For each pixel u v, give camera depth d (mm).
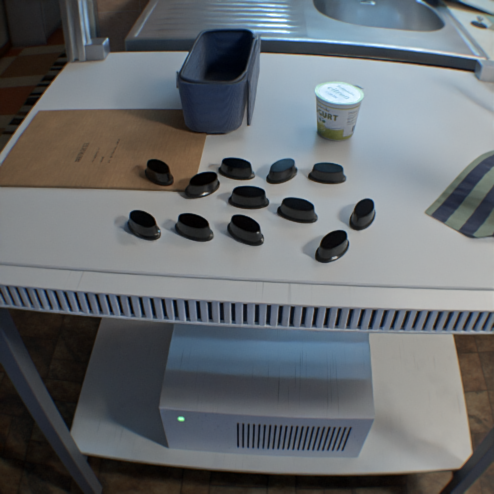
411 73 992
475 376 1479
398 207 691
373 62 1021
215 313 598
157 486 1249
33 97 2703
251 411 972
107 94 915
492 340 1573
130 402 1176
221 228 659
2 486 1208
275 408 976
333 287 595
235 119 787
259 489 1249
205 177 699
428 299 581
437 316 584
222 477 1274
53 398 1427
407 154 782
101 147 783
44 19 3169
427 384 1206
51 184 718
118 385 1208
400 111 877
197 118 783
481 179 739
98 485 1186
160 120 837
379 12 1477
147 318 613
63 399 1427
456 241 645
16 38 3252
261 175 738
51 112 867
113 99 900
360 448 1044
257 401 988
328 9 1460
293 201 668
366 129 830
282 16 1239
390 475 1265
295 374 1032
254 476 1276
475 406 1403
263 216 676
